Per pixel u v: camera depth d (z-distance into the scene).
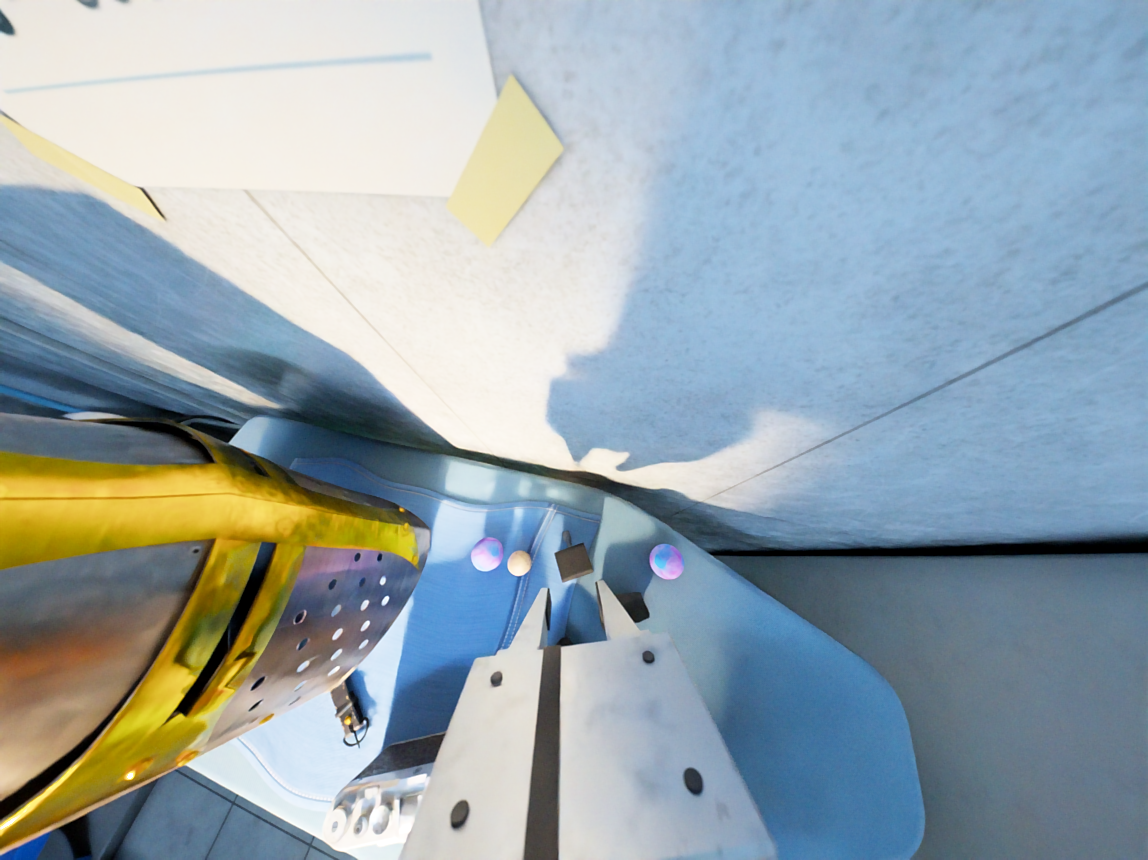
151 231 0.143
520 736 0.106
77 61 0.079
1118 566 0.197
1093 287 0.074
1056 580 0.224
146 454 0.141
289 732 0.264
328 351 0.223
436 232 0.107
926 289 0.085
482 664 0.143
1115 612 0.194
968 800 0.244
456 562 0.328
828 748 0.240
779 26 0.051
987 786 0.235
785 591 0.537
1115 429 0.114
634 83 0.062
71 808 0.107
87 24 0.071
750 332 0.115
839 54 0.053
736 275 0.095
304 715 0.270
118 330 0.303
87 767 0.102
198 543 0.133
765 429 0.177
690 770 0.088
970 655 0.266
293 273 0.147
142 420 0.175
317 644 0.198
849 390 0.131
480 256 0.112
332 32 0.064
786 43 0.053
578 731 0.106
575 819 0.081
